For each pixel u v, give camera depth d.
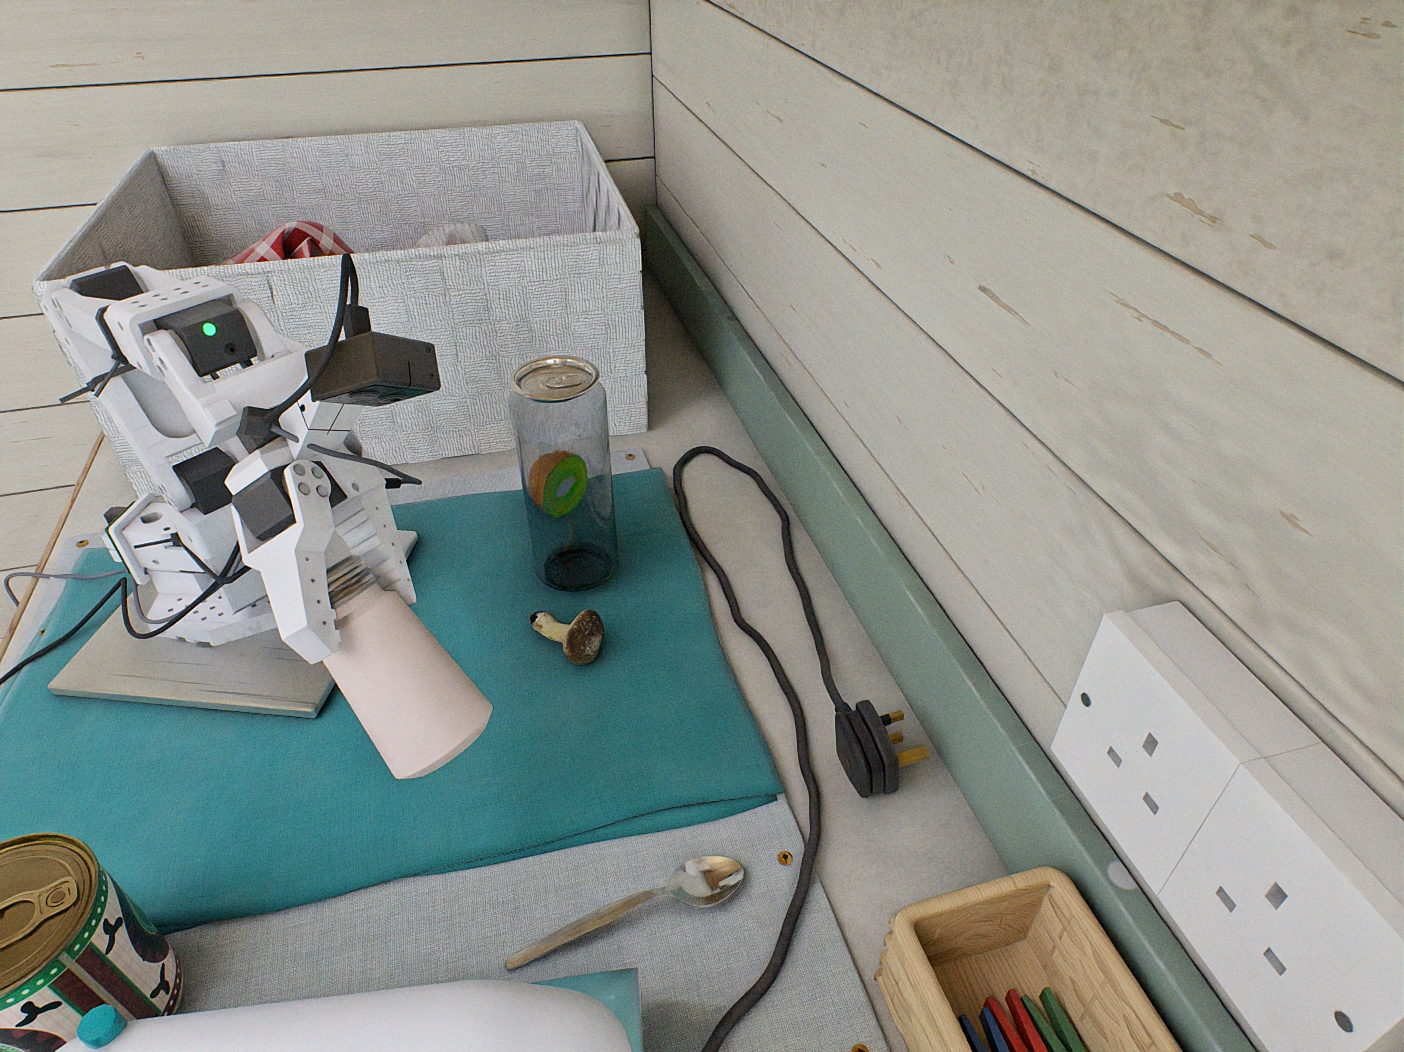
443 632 0.636
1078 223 0.373
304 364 0.431
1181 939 0.389
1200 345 0.322
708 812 0.521
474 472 0.805
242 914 0.471
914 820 0.524
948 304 0.486
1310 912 0.273
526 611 0.652
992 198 0.430
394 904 0.479
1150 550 0.366
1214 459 0.324
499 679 0.600
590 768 0.543
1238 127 0.291
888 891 0.489
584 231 1.079
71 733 0.566
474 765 0.545
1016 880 0.420
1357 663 0.283
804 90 0.625
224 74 0.930
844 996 0.441
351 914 0.474
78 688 0.582
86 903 0.375
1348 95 0.254
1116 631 0.339
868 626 0.636
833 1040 0.425
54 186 0.949
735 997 0.440
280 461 0.409
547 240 0.719
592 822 0.514
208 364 0.415
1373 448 0.265
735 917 0.472
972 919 0.429
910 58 0.480
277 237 0.818
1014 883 0.419
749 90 0.733
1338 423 0.275
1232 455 0.316
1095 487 0.392
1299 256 0.278
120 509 0.613
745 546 0.722
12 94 0.892
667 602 0.658
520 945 0.461
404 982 0.447
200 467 0.539
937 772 0.550
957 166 0.454
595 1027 0.317
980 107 0.426
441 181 1.005
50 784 0.536
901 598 0.573
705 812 0.521
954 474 0.512
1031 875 0.421
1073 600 0.422
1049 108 0.379
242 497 0.406
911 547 0.584
